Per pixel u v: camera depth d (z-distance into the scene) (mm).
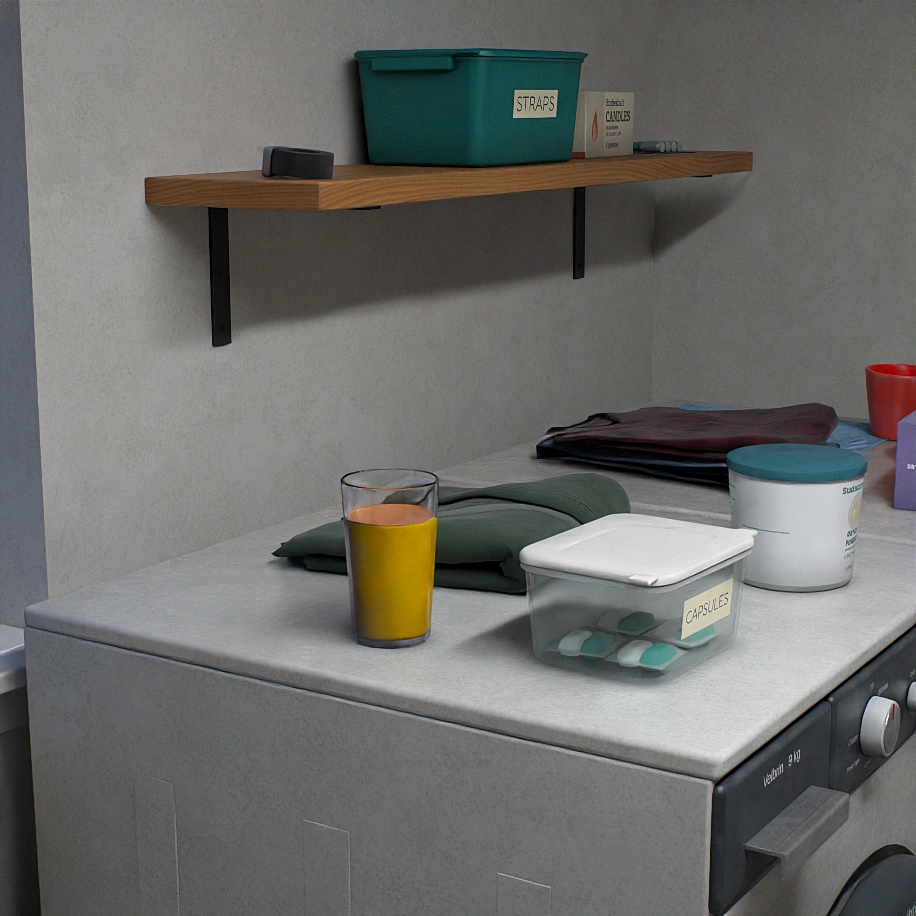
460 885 1441
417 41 2291
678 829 1318
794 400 2858
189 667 1566
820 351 2819
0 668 1728
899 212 2708
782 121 2785
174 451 1974
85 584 1875
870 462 2315
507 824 1404
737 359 2901
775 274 2838
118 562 1916
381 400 2312
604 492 1867
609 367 2856
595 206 2756
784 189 2804
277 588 1733
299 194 1772
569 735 1357
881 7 2666
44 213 1766
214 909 1603
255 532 1954
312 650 1540
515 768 1390
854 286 2769
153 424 1940
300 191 1771
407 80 2096
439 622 1621
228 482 2062
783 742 1394
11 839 1821
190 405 1989
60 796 1691
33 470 1809
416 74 2087
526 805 1390
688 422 2327
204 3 1933
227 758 1560
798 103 2766
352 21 2167
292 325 2133
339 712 1479
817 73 2740
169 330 1945
